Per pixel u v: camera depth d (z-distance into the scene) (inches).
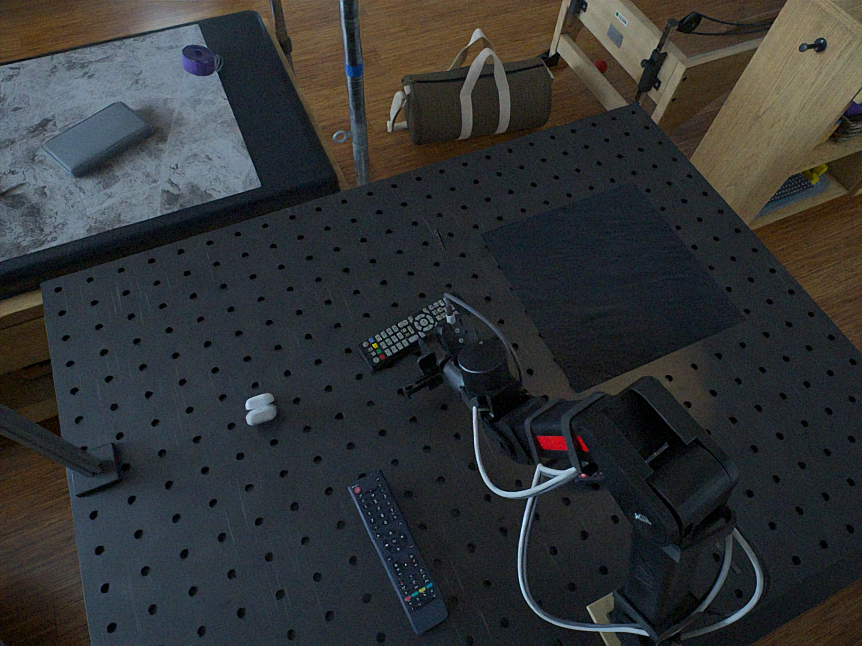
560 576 30.38
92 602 28.90
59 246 43.09
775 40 60.30
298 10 100.49
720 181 73.64
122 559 29.94
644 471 18.05
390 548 29.87
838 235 79.85
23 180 46.07
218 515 31.22
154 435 33.27
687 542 18.49
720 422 35.07
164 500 31.49
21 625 52.65
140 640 28.16
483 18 101.49
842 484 33.45
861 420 35.51
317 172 47.84
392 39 97.51
